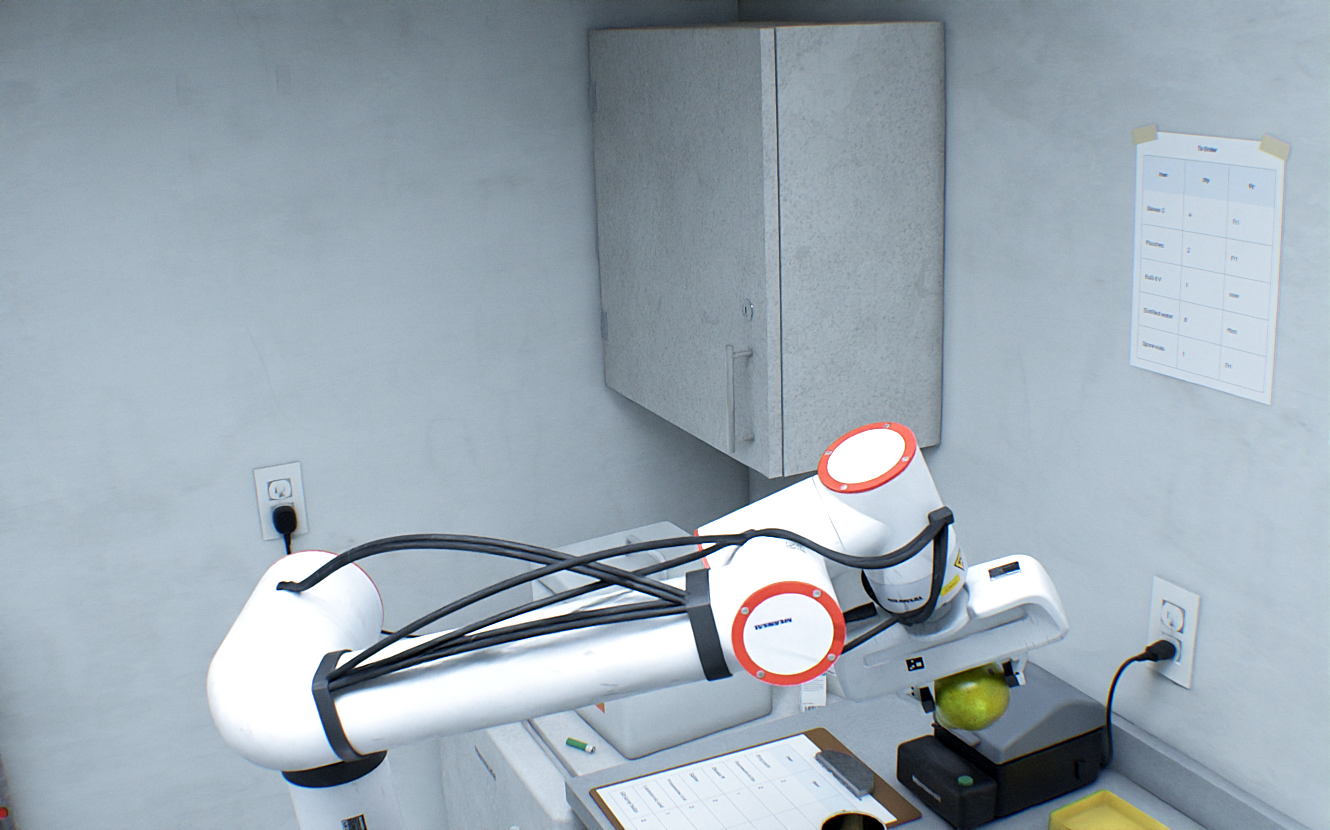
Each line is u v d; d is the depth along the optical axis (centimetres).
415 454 207.9
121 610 193.5
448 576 215.2
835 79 161.6
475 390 209.6
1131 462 149.3
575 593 94.3
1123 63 140.2
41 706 191.3
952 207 171.9
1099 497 155.0
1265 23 122.0
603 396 219.4
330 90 188.9
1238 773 139.9
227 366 192.1
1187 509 142.2
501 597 220.2
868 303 171.5
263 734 95.7
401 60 192.2
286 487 199.6
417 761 220.8
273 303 192.8
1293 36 119.3
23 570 185.8
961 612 109.8
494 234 204.8
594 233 211.8
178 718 201.2
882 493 100.4
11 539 184.1
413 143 196.0
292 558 115.1
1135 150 141.0
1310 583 127.8
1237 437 134.2
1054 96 151.0
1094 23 143.1
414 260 200.4
